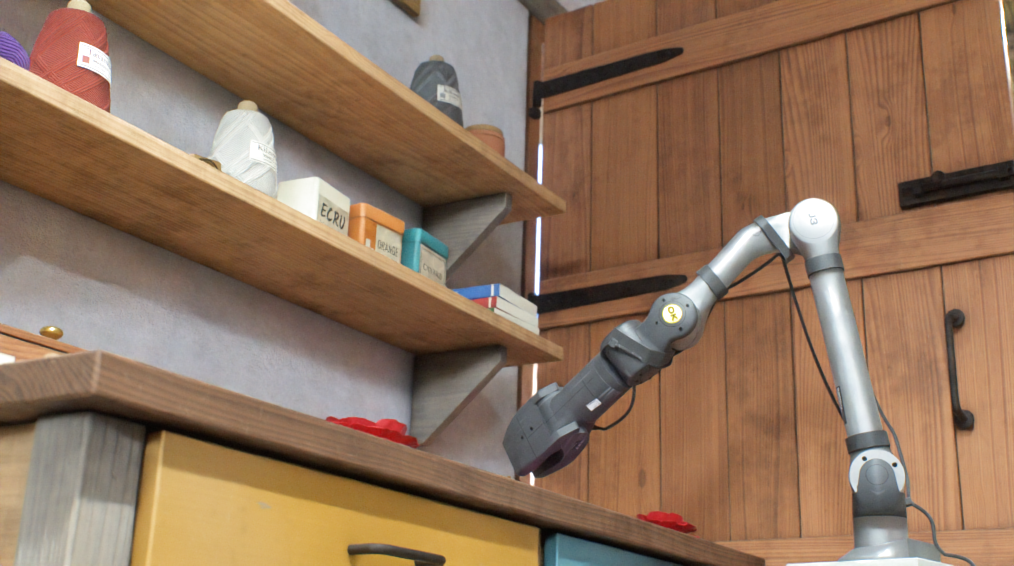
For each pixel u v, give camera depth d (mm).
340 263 1888
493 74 2821
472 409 2543
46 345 1226
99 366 921
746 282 2475
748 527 2338
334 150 2234
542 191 2415
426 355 2365
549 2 3109
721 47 2673
